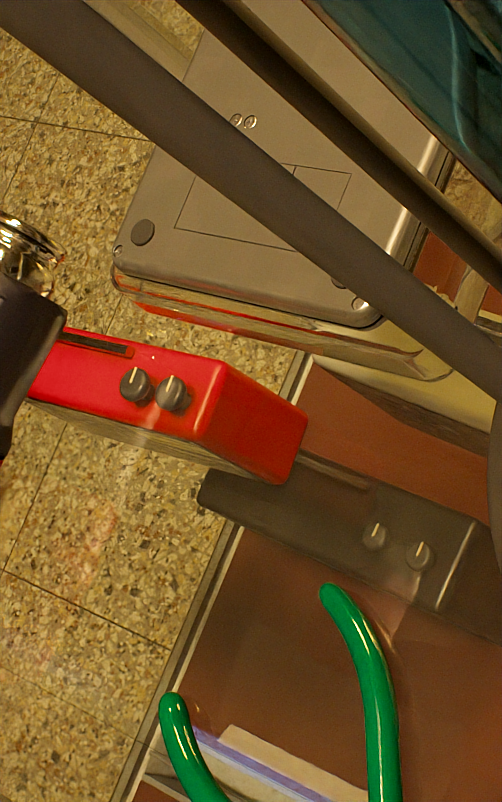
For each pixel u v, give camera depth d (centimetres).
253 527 89.5
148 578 167.2
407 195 23.4
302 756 95.7
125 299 184.6
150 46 85.8
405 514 83.6
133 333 181.8
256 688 99.5
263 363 168.4
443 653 92.5
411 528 83.0
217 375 68.1
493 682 89.9
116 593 169.2
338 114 21.3
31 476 183.4
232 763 98.5
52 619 173.3
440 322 17.1
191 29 194.8
